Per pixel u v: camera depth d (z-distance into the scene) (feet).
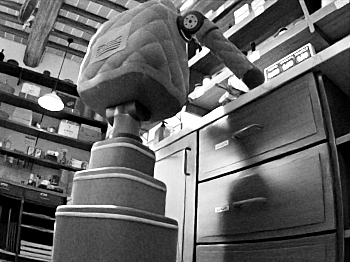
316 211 2.161
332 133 2.305
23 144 11.699
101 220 2.336
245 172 3.045
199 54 6.808
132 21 3.314
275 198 2.590
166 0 4.179
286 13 5.191
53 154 11.700
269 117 2.934
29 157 10.964
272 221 2.536
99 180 2.680
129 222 2.354
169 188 4.226
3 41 12.280
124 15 3.520
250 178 2.945
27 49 11.649
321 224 2.087
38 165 11.815
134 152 2.944
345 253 1.884
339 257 1.892
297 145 2.544
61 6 10.374
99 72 3.187
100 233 2.290
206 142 3.769
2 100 11.396
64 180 12.332
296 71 2.720
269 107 2.968
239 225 2.880
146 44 3.034
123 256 2.220
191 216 3.600
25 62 12.576
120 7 10.859
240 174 3.101
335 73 2.582
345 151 2.361
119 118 3.267
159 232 2.625
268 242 2.506
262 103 3.073
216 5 7.478
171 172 4.297
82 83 3.323
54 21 11.023
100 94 3.247
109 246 2.229
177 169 4.180
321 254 1.978
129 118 3.259
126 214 2.365
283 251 2.316
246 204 2.887
